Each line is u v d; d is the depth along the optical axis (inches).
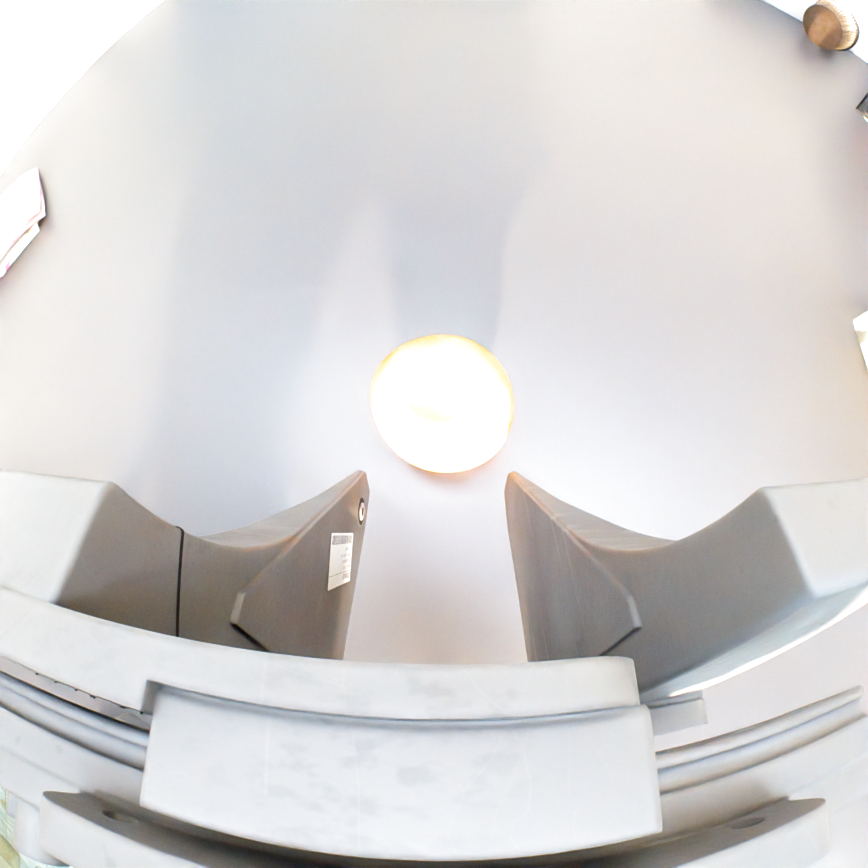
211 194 8.84
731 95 8.81
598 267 7.73
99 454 7.63
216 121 9.52
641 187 8.11
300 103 9.35
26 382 8.23
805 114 8.65
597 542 2.77
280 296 8.03
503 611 6.58
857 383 6.87
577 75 9.04
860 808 4.55
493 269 7.84
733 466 6.78
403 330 7.69
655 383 7.19
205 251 8.45
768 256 7.61
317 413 7.47
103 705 6.46
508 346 7.50
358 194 8.44
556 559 3.41
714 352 7.24
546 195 8.15
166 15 12.23
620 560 2.30
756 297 7.42
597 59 9.21
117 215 9.07
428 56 9.49
